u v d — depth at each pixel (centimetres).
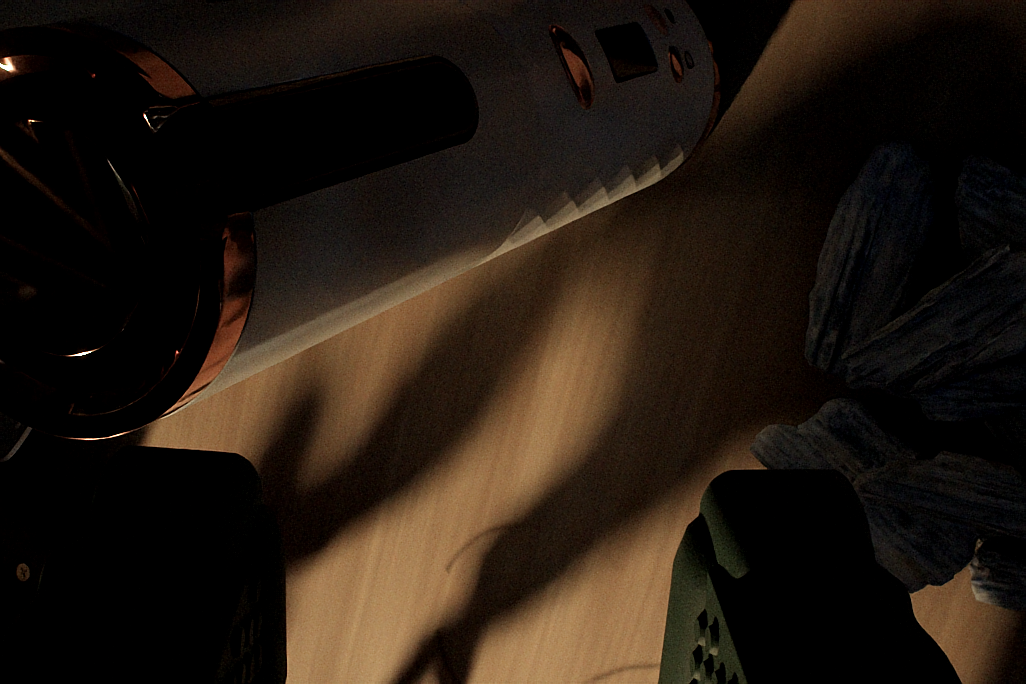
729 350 39.1
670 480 40.6
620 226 39.4
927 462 35.7
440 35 26.1
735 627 14.6
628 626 42.3
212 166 22.3
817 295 36.9
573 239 40.1
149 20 21.2
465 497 43.4
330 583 46.1
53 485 49.4
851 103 36.2
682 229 38.8
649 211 39.0
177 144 22.1
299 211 21.1
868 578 15.0
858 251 36.1
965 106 35.2
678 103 34.5
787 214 37.5
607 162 31.4
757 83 37.0
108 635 14.1
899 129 35.9
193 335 20.1
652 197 38.9
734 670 14.3
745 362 39.0
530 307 41.1
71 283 20.7
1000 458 36.9
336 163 25.1
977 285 34.3
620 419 40.8
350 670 46.6
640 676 42.5
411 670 45.7
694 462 40.2
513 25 28.5
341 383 44.1
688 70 34.9
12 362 21.9
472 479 43.1
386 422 43.9
